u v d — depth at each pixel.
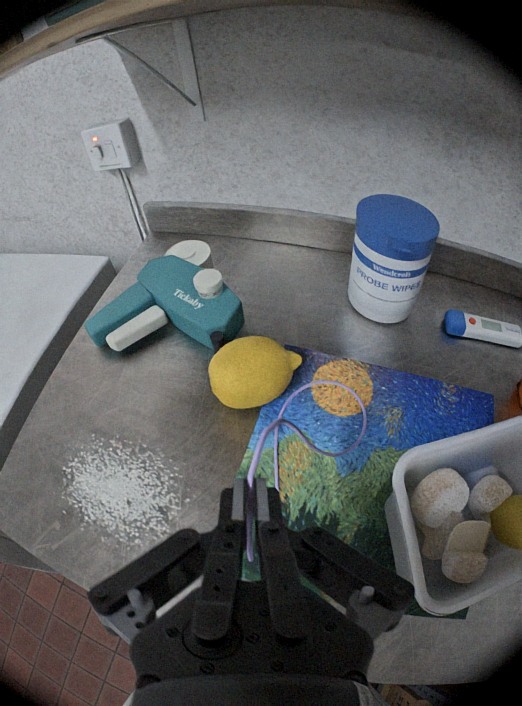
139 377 0.447
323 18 0.257
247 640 0.091
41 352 0.537
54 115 0.462
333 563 0.125
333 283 0.503
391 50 0.266
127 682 0.816
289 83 0.353
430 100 0.302
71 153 0.535
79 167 0.562
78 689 0.779
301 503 0.338
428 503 0.257
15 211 0.713
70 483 0.373
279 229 0.544
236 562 0.122
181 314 0.441
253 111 0.405
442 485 0.255
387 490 0.332
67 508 0.355
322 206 0.507
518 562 0.197
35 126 0.486
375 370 0.413
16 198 0.672
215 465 0.373
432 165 0.379
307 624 0.089
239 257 0.556
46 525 0.343
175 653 0.085
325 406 0.395
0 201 0.692
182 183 0.547
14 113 0.459
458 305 0.458
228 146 0.465
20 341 0.555
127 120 0.451
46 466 0.387
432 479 0.266
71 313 0.589
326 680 0.060
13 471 0.385
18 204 0.688
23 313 0.598
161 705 0.053
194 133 0.459
